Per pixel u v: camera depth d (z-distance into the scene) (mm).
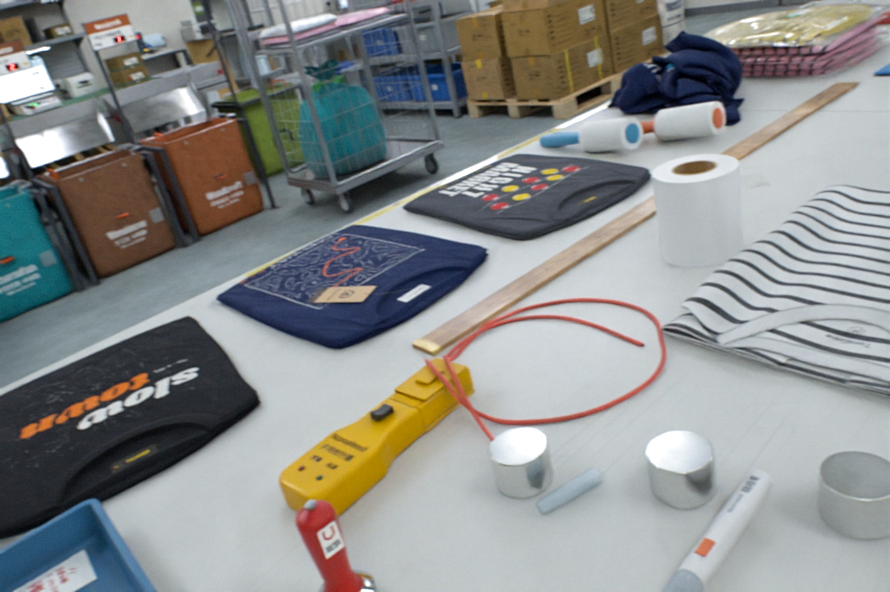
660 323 721
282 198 4892
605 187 1075
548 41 4872
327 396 741
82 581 566
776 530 464
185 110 4815
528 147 1411
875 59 1409
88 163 4441
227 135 4454
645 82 1389
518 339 756
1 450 761
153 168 4188
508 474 535
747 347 629
